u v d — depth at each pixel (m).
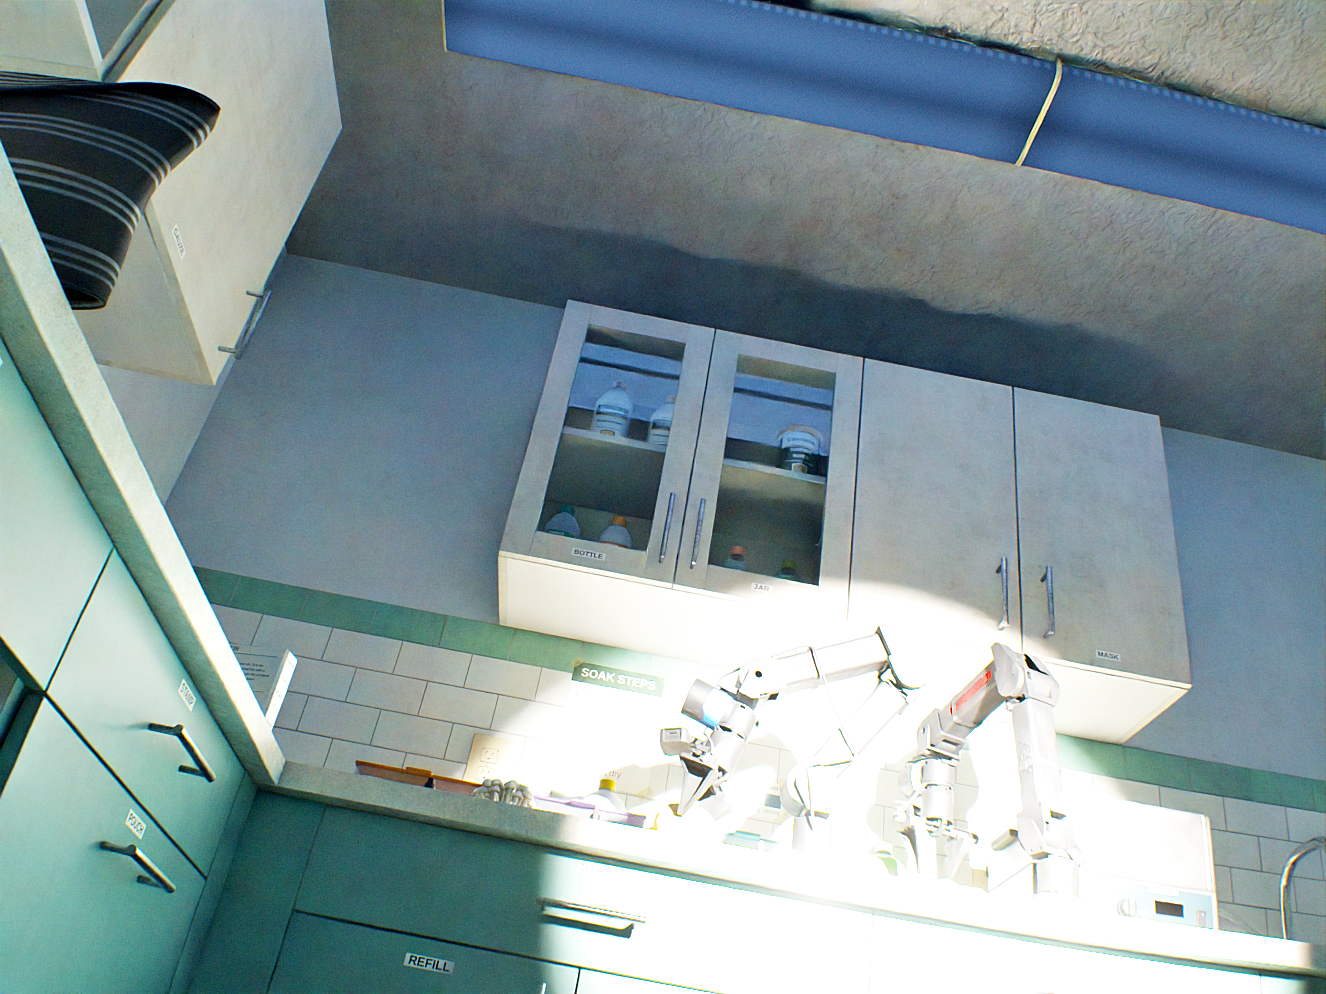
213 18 1.566
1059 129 2.203
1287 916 2.140
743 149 2.429
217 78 1.621
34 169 0.814
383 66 2.395
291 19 1.850
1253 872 2.283
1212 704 2.503
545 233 2.722
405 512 2.531
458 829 1.568
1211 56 2.077
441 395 2.726
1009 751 2.376
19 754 0.887
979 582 2.228
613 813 1.844
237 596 2.361
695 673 2.388
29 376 0.800
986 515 2.322
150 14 1.424
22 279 0.716
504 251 2.793
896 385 2.493
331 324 2.808
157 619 1.125
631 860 1.563
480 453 2.645
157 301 1.674
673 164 2.491
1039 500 2.361
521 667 2.348
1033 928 1.546
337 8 2.292
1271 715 2.505
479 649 2.360
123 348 1.785
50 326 0.762
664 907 1.539
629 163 2.508
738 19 2.119
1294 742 2.472
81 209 0.803
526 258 2.801
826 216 2.546
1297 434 2.893
